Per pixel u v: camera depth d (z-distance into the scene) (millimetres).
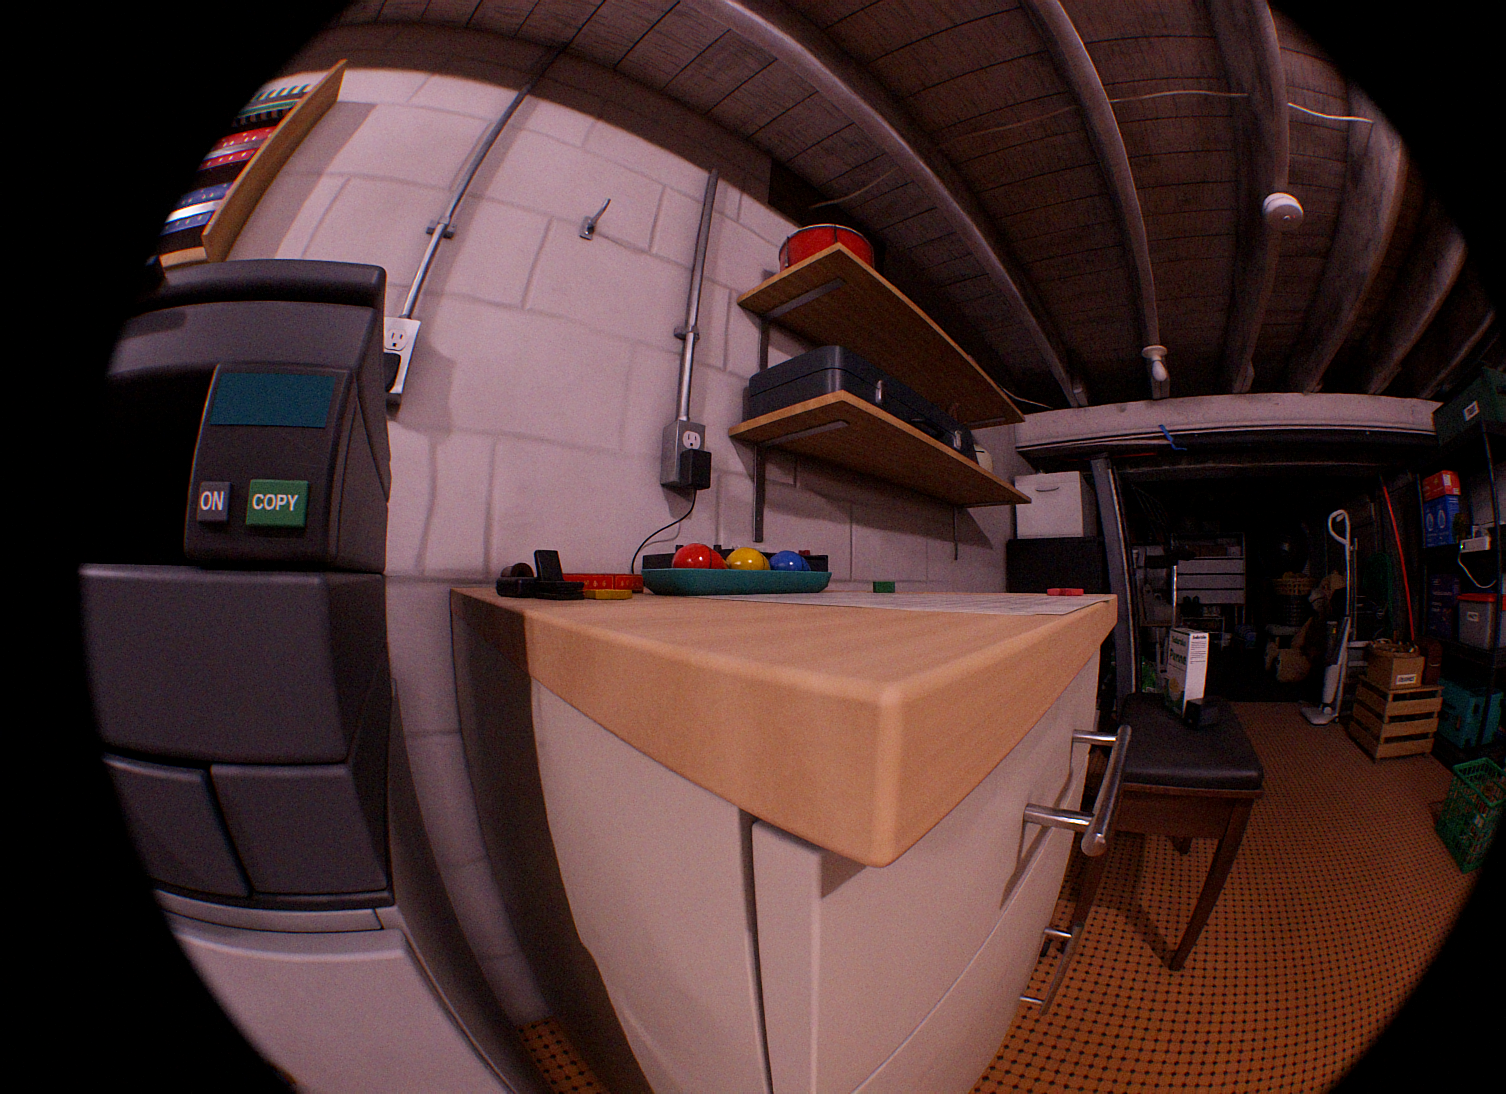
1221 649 3709
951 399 1352
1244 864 696
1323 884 421
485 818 405
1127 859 939
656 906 108
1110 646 1966
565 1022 367
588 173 556
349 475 116
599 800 129
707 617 165
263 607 71
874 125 615
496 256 473
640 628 123
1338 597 1503
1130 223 740
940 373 1168
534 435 565
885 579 1247
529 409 556
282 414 70
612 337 648
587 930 164
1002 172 881
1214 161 517
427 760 432
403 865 141
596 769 128
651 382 711
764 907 79
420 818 363
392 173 284
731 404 845
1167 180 684
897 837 59
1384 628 1188
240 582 63
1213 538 4451
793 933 74
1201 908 479
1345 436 1040
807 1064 71
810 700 67
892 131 631
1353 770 787
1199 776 539
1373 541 1429
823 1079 72
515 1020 410
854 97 541
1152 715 837
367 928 76
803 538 999
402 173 299
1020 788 172
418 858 218
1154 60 302
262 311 55
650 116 620
